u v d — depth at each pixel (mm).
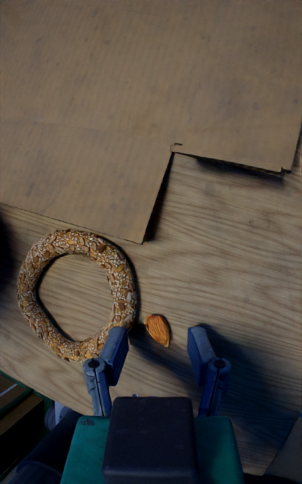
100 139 231
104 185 222
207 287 224
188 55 212
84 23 231
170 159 221
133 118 226
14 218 262
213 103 207
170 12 212
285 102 184
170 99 218
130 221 213
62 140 237
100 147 229
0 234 267
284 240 208
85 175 227
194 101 213
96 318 247
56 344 241
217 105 206
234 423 224
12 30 252
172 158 224
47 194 230
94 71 231
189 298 228
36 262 240
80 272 248
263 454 219
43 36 242
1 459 889
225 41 201
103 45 228
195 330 206
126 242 237
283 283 210
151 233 232
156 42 217
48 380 265
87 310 249
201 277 224
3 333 274
